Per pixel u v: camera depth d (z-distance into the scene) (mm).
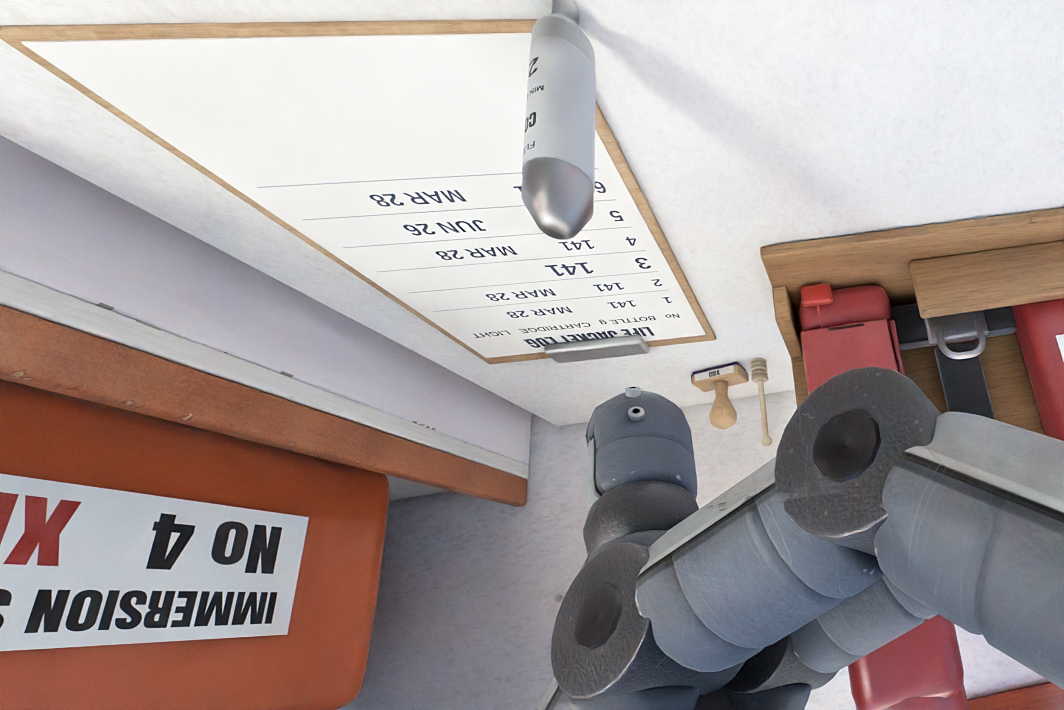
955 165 378
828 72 296
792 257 423
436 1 232
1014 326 496
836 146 344
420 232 341
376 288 381
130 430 352
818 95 308
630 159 325
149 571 343
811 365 435
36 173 281
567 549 625
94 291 296
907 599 66
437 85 259
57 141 257
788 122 321
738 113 309
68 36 217
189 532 366
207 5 219
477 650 586
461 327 440
